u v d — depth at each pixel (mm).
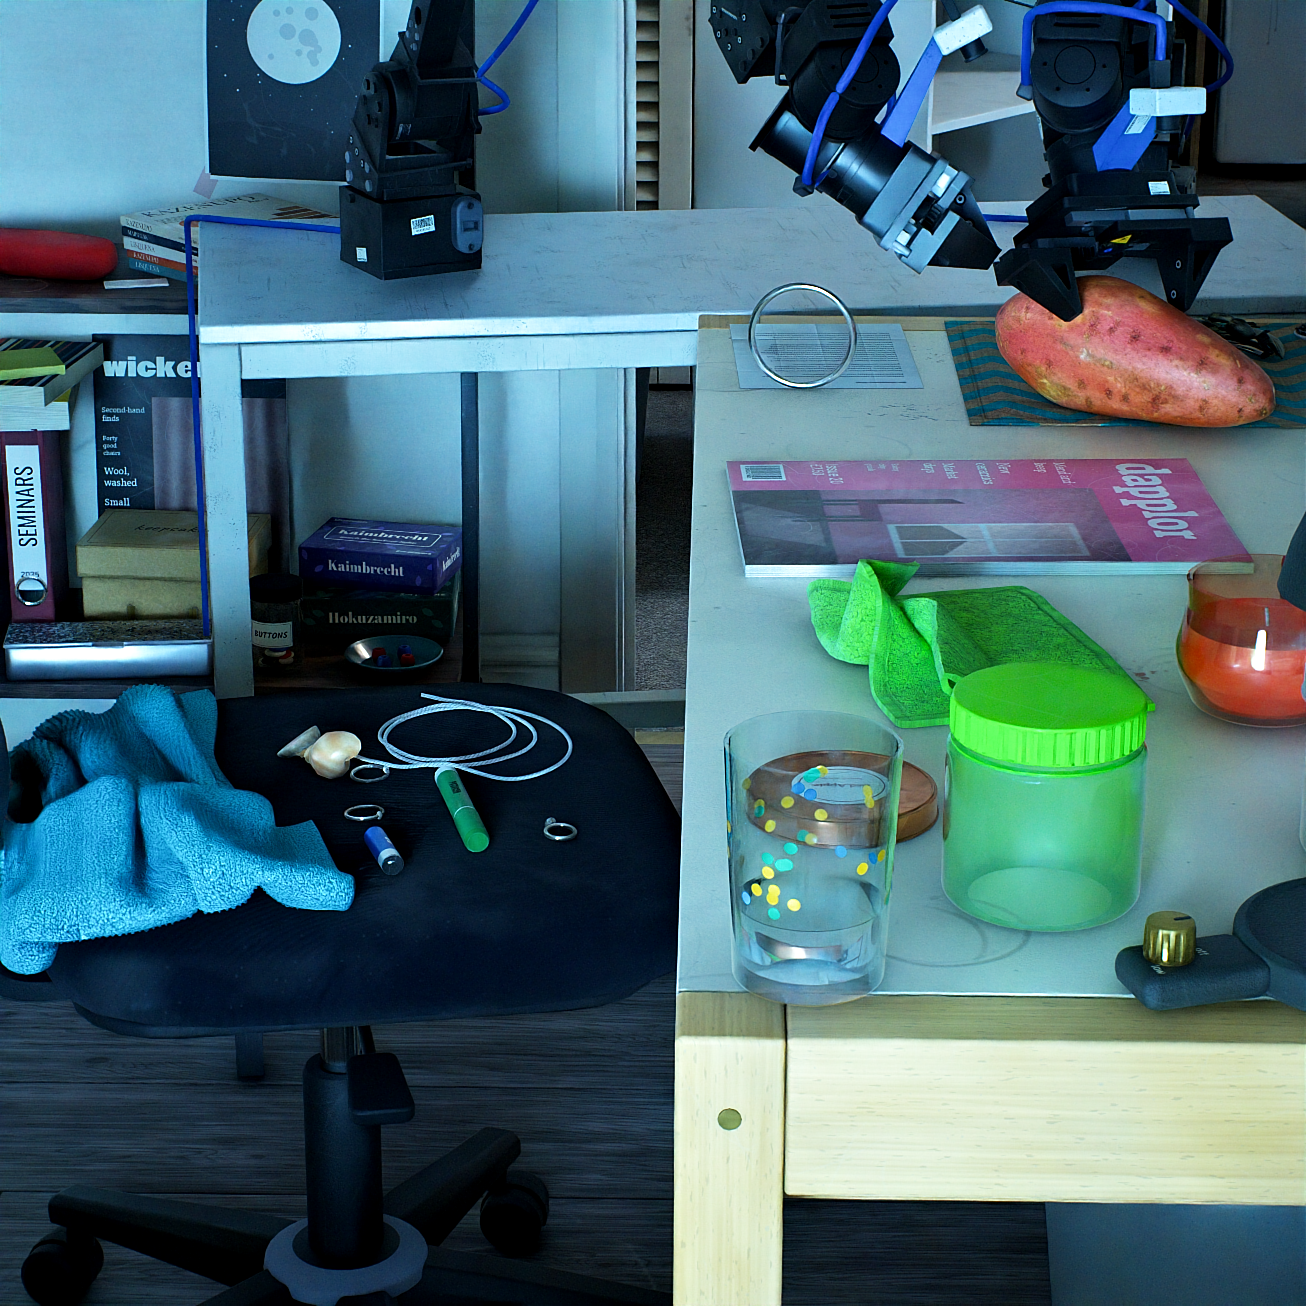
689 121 4915
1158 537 1922
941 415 2191
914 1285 2581
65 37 3371
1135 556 1886
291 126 3393
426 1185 2475
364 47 3362
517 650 3573
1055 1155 1339
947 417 2186
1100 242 2152
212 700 2380
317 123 3391
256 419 3488
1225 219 2167
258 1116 2840
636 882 2105
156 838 2080
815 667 1732
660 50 4879
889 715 1660
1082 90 2106
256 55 3368
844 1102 1333
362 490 3530
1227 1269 2383
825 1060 1326
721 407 2208
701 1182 1345
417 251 2824
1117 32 2102
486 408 3496
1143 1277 2402
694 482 2045
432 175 2818
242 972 2018
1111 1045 1322
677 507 4498
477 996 2046
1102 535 1925
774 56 2143
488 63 2730
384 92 2752
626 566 3600
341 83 3376
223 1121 2831
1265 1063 1322
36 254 3249
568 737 2329
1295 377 2277
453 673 3304
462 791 2199
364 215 2825
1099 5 2086
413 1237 2363
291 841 2138
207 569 3363
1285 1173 1339
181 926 2037
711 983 1371
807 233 2993
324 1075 2287
